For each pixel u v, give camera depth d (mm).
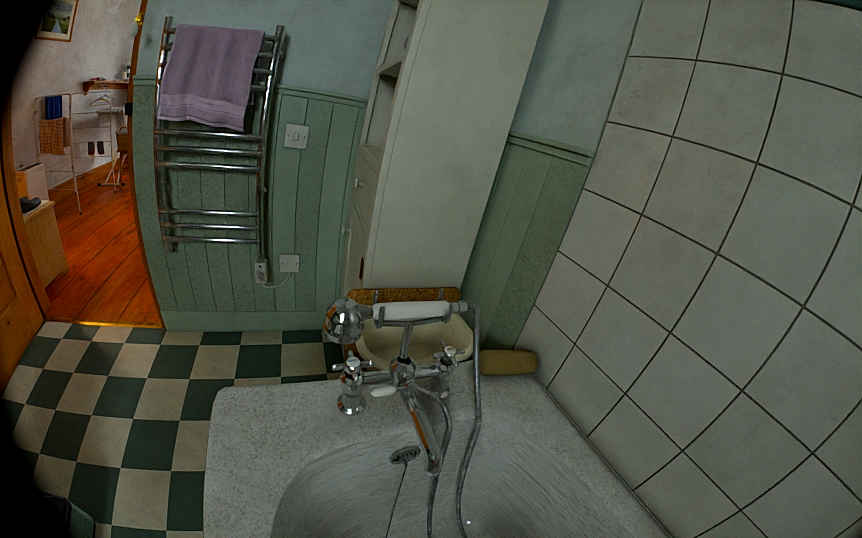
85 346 596
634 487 411
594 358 535
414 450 479
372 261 760
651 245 444
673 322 403
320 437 391
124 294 928
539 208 681
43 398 313
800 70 198
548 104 664
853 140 155
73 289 735
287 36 706
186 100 578
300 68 784
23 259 384
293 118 851
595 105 543
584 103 568
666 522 336
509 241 778
